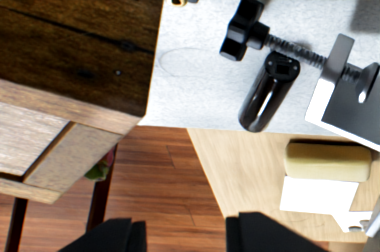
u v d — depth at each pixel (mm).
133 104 526
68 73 513
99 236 135
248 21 718
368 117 766
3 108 534
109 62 528
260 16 749
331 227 1499
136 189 3263
